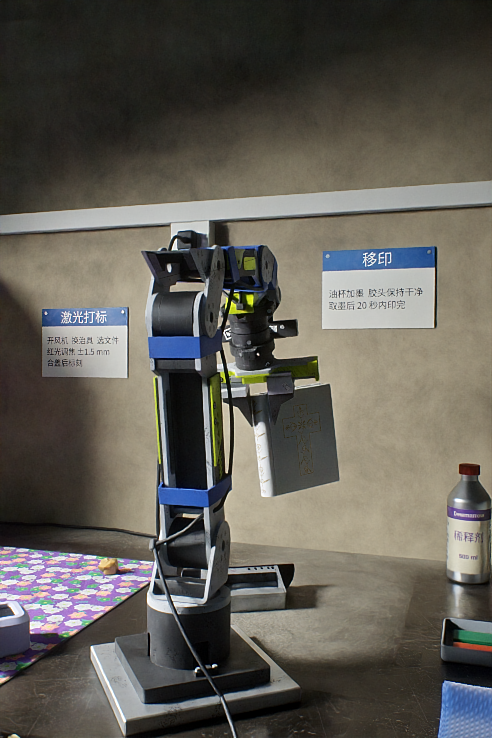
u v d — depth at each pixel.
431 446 1.299
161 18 1.455
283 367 1.028
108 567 1.169
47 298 1.549
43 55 1.544
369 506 1.336
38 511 1.564
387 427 1.323
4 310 1.584
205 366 0.752
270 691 0.730
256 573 1.097
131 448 1.490
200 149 1.432
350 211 1.316
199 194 1.434
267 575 1.101
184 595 0.762
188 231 1.378
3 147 1.579
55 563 1.239
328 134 1.350
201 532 0.785
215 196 1.423
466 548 1.134
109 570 1.171
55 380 1.545
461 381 1.281
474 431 1.275
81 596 1.068
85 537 1.428
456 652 0.838
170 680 0.722
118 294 1.494
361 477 1.340
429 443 1.300
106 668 0.783
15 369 1.577
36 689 0.769
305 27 1.361
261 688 0.737
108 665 0.791
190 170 1.439
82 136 1.516
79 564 1.234
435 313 1.293
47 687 0.774
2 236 1.583
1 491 1.593
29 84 1.556
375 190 1.299
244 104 1.402
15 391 1.578
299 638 0.914
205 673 0.699
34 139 1.554
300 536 1.378
